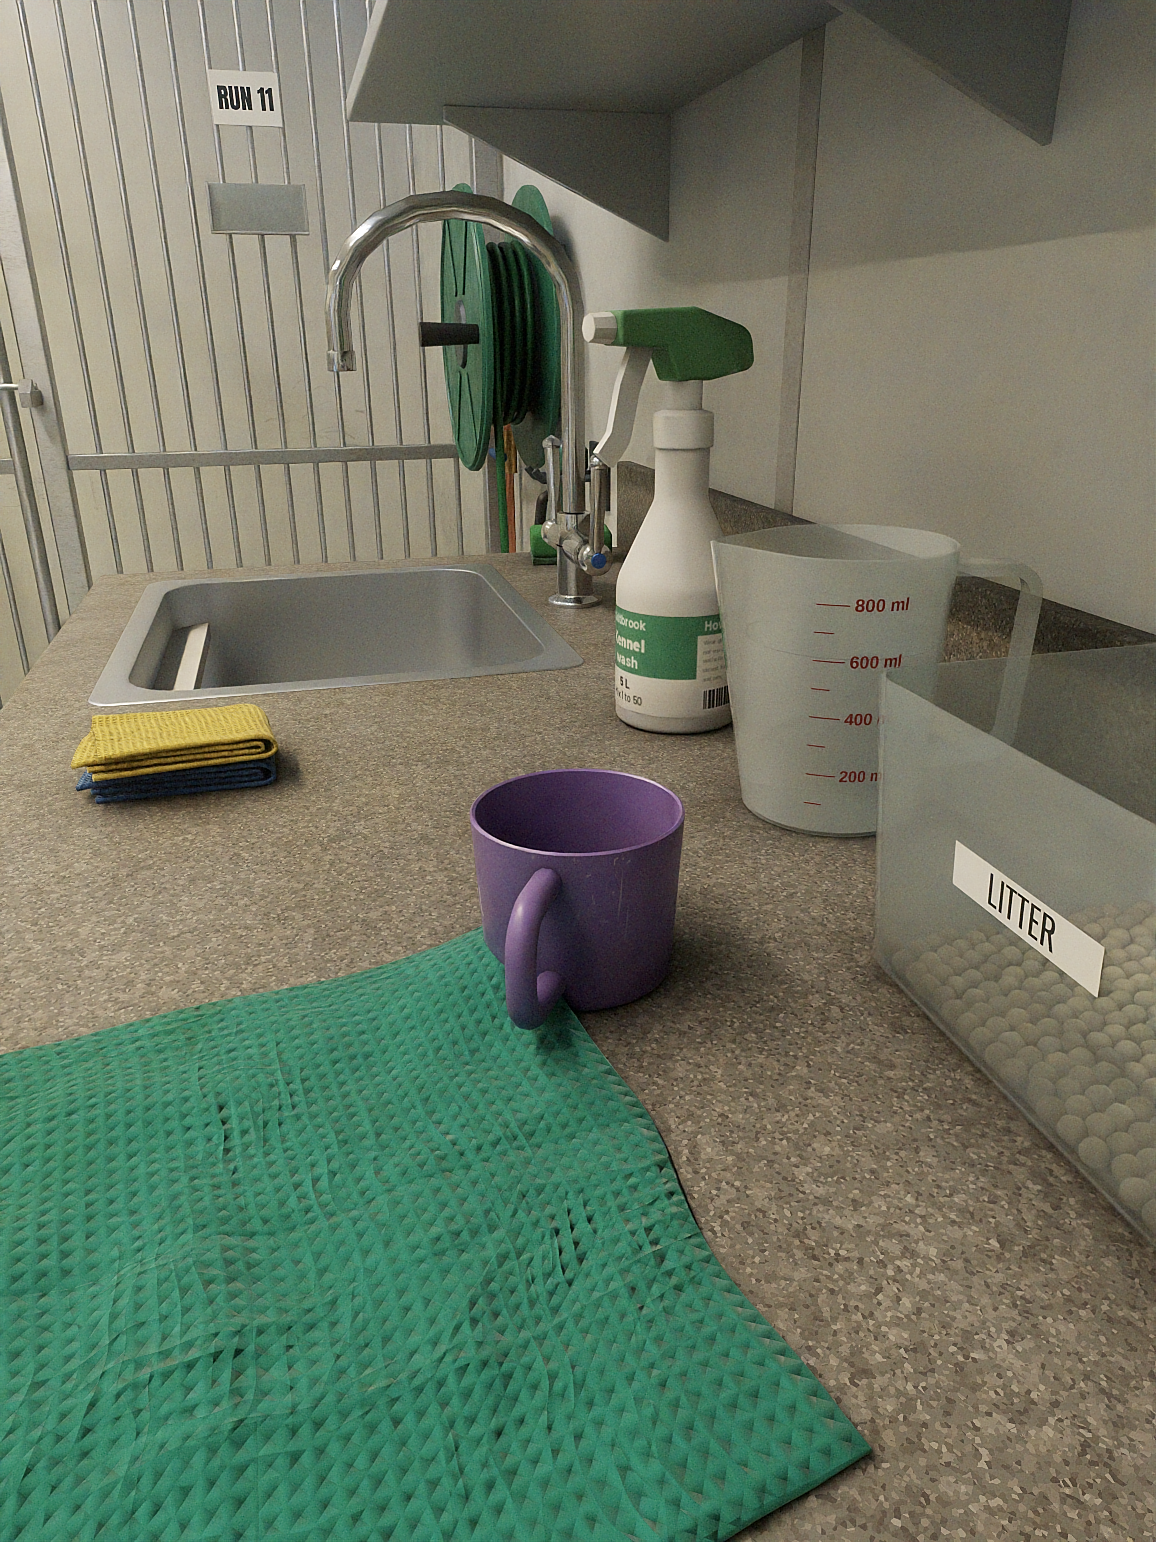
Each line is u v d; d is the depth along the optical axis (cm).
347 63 275.9
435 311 265.7
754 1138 34.2
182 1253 29.3
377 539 194.0
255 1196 31.7
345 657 119.7
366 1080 36.6
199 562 309.5
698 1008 40.8
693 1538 22.7
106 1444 24.6
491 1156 32.9
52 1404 25.7
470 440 155.4
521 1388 25.9
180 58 267.2
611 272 127.4
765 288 88.5
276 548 313.3
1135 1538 22.9
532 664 83.5
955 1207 31.4
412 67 85.8
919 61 52.9
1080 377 54.9
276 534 311.9
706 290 100.4
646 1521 23.0
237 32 162.8
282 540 312.9
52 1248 29.8
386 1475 23.8
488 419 143.2
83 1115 34.7
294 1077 36.6
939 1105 35.5
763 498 92.8
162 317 285.6
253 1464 23.9
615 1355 26.6
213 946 45.4
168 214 277.9
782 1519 23.3
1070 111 53.9
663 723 68.4
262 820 57.2
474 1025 38.7
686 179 102.4
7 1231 30.1
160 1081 36.4
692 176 100.9
